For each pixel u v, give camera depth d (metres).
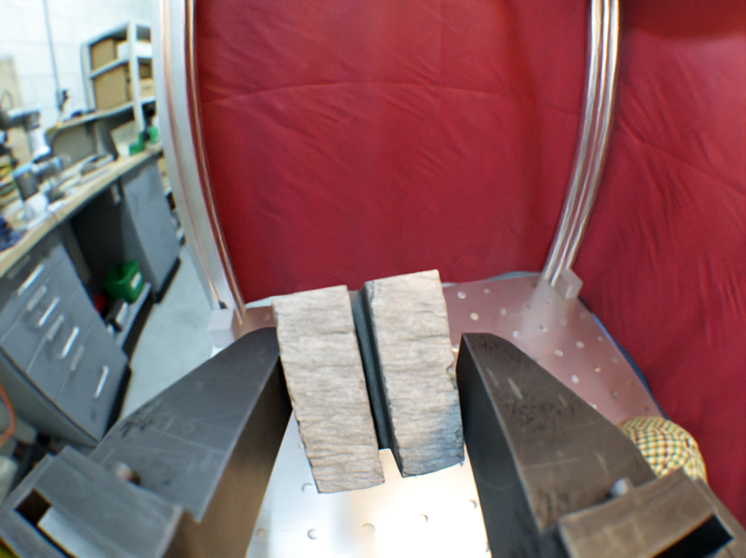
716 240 0.170
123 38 0.985
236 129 0.299
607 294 0.387
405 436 0.078
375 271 0.445
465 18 0.244
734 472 0.102
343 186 0.369
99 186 0.850
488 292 0.484
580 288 0.457
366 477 0.076
